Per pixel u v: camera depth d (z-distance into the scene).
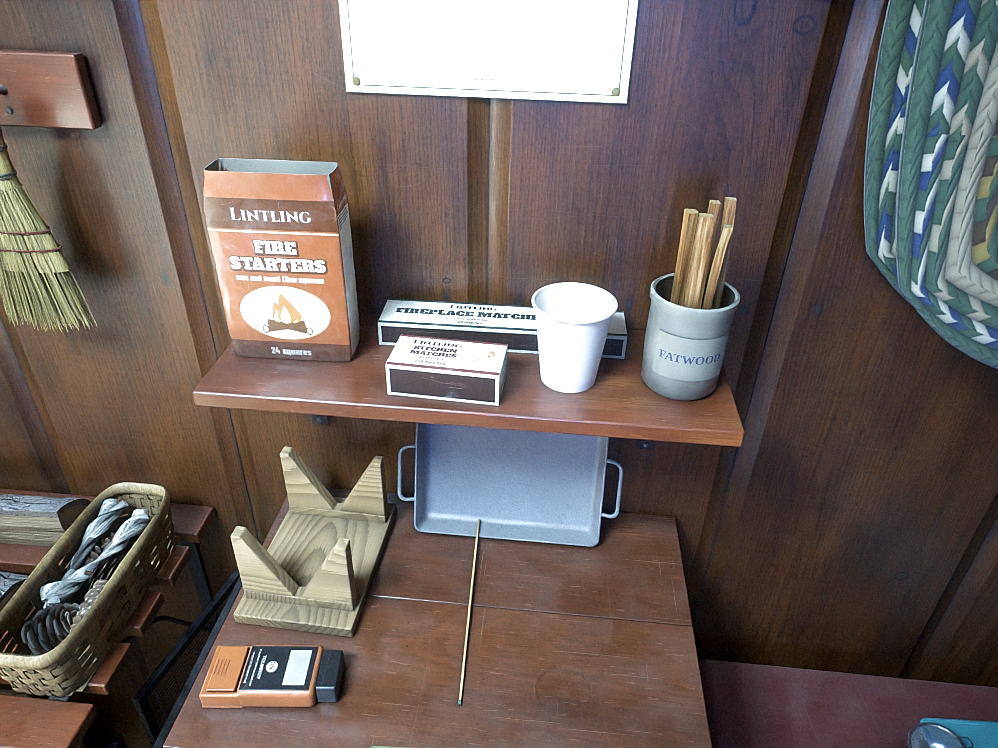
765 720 1.066
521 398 0.763
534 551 0.992
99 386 1.034
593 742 0.766
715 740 1.039
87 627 0.857
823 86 0.734
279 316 0.788
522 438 0.994
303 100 0.787
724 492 1.036
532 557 0.983
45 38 0.779
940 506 1.001
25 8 0.764
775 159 0.772
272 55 0.765
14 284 0.862
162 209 0.875
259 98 0.791
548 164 0.799
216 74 0.782
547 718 0.788
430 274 0.886
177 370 1.005
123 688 1.455
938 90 0.613
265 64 0.771
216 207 0.725
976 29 0.586
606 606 0.916
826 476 0.993
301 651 0.819
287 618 0.872
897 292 0.839
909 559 1.060
